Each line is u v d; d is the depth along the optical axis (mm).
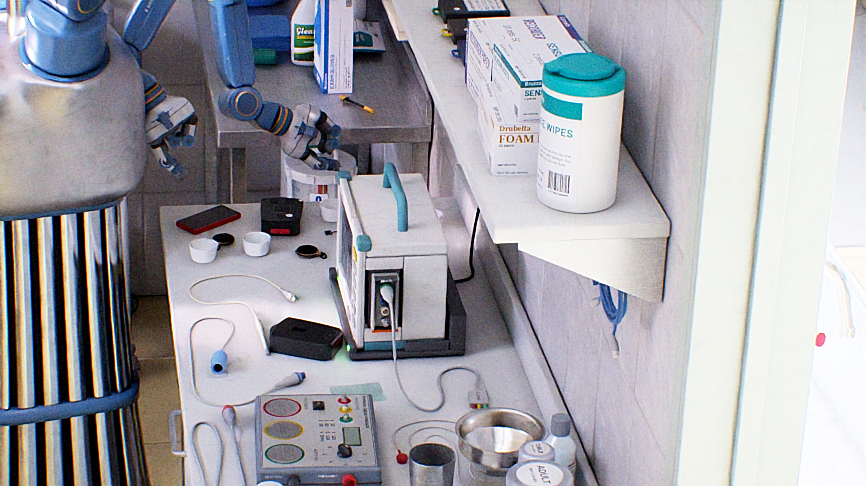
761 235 2758
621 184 3031
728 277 2790
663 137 2960
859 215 6697
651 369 3066
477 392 3760
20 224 4030
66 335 4150
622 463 3251
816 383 4334
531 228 2899
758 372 2842
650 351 3068
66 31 3831
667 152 2943
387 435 3643
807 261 2798
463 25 3517
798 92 2697
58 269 4115
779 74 2669
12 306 4116
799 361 2859
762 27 2653
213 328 3957
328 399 3648
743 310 2814
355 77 5079
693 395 2856
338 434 3548
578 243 2933
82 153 3967
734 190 2740
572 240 2930
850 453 4108
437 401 3750
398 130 4832
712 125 2697
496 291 4083
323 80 4967
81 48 3861
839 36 2674
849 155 7112
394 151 5447
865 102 7531
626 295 3024
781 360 2854
